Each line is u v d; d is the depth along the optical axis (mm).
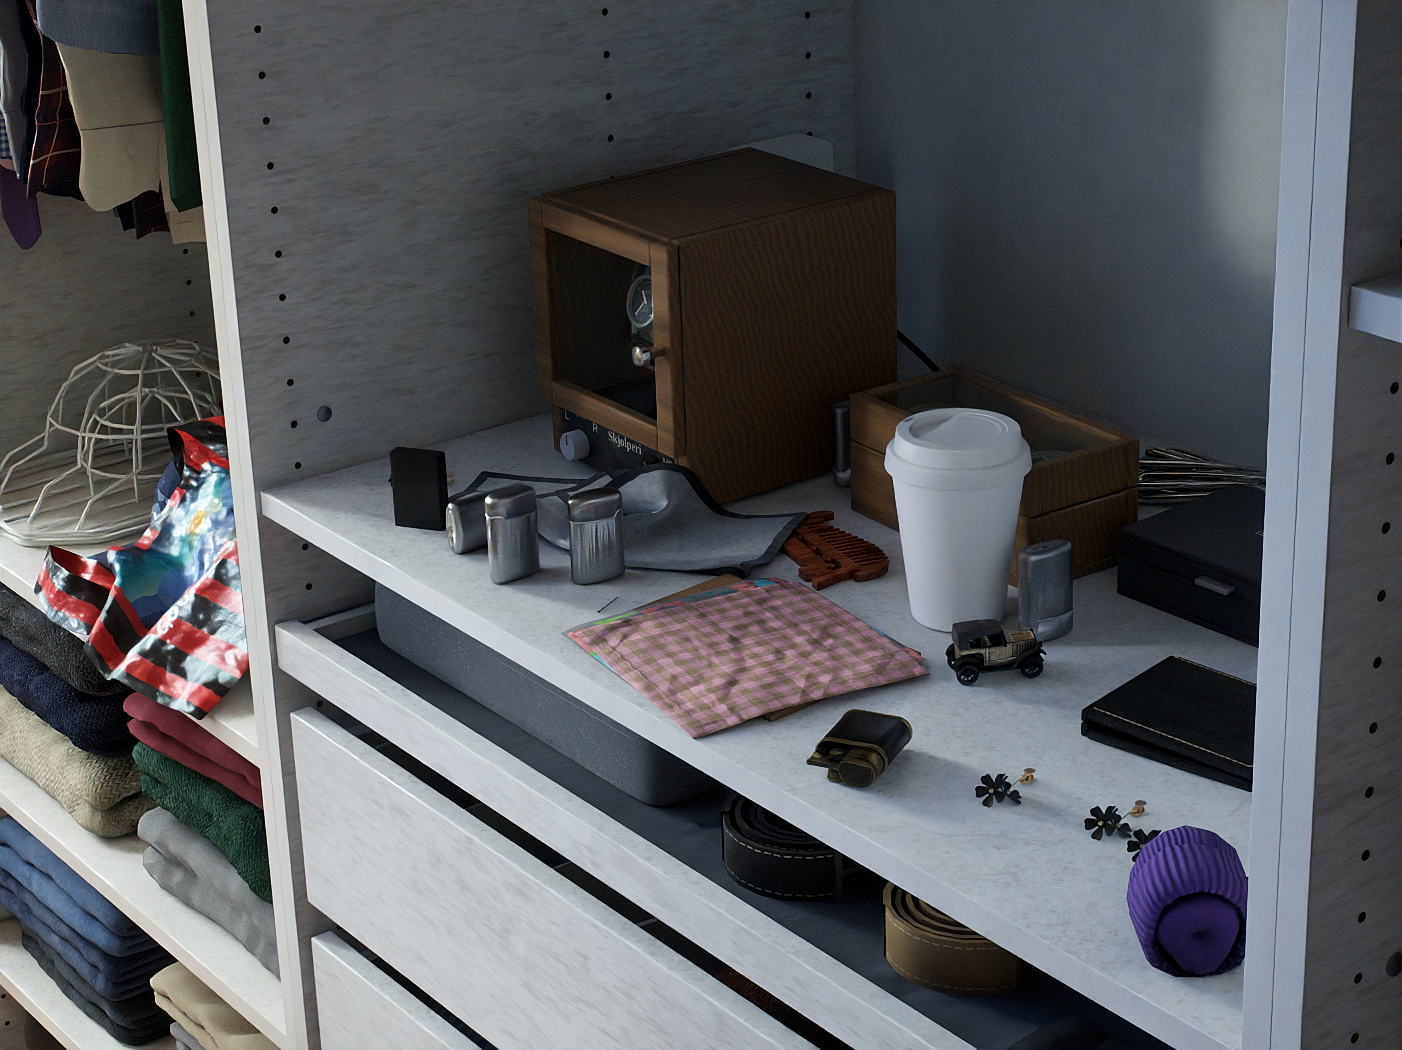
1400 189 1181
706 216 1979
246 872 2340
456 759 1930
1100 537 1880
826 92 2287
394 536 1986
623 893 1792
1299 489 1225
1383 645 1264
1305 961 1297
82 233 2761
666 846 1811
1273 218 1971
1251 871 1310
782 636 1792
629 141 2185
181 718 2394
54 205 2735
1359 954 1320
